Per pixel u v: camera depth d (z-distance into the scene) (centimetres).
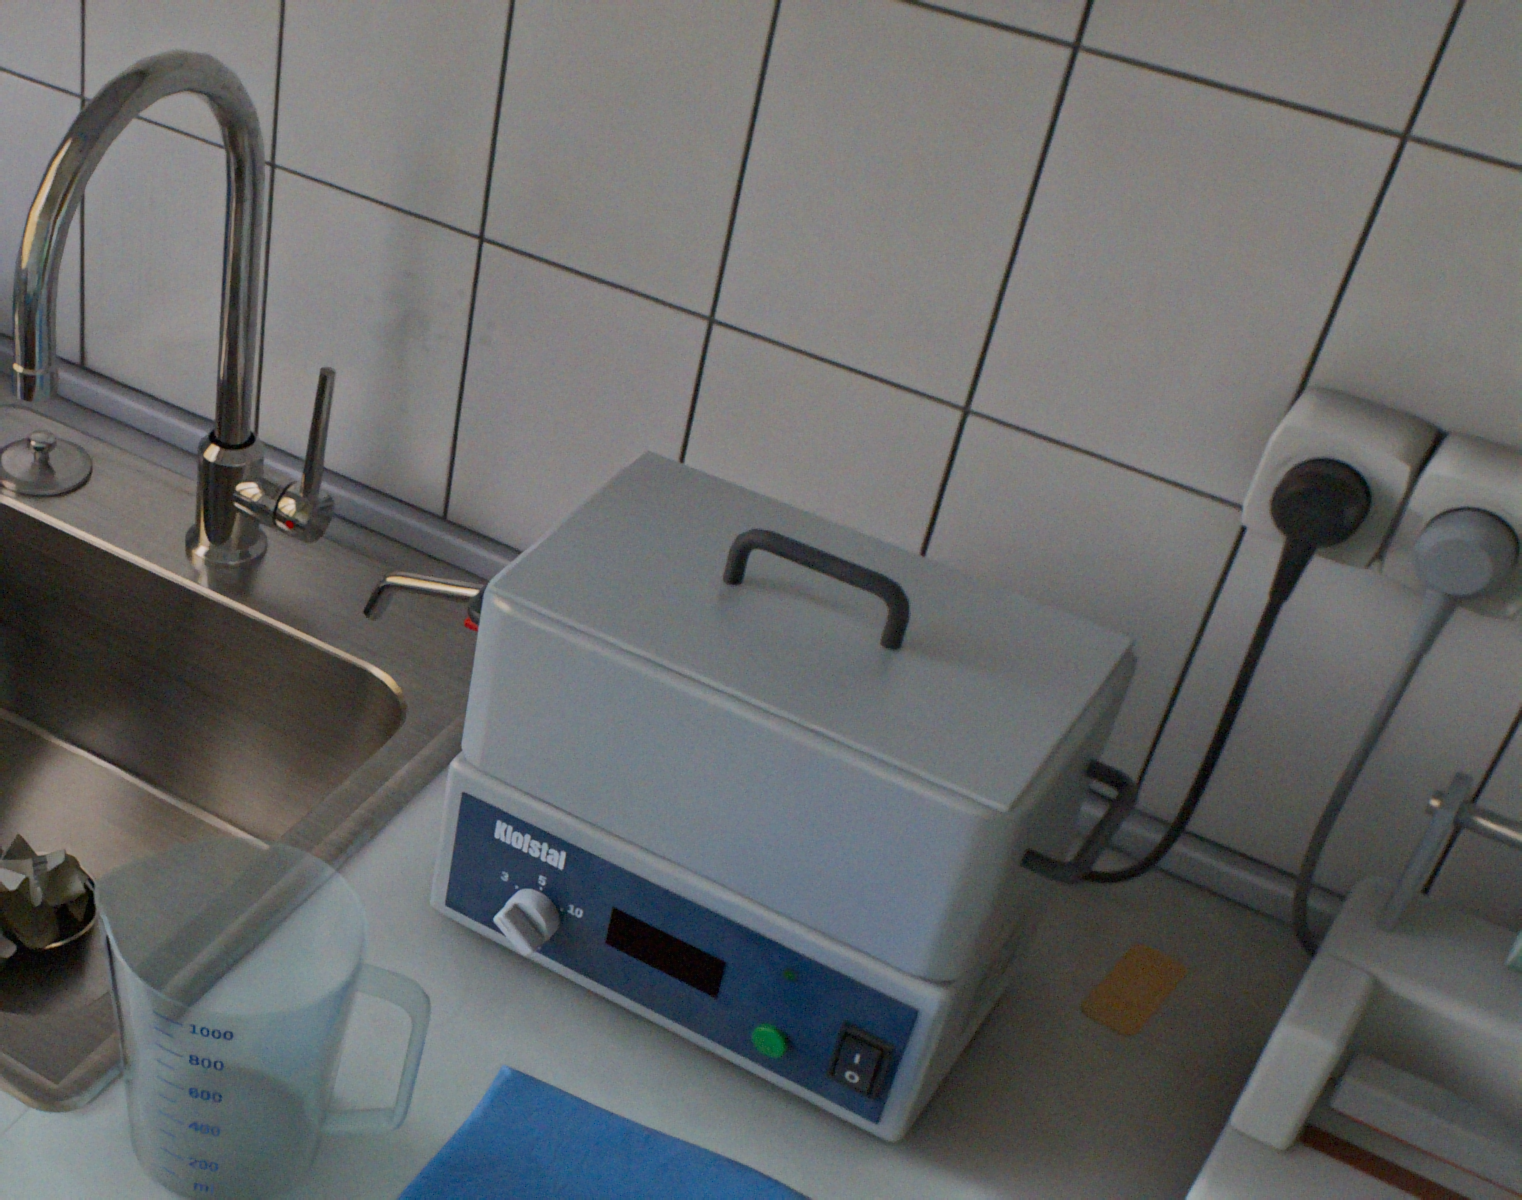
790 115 117.9
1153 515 117.3
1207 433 113.3
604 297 130.6
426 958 120.1
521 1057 115.0
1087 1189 109.5
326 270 142.1
